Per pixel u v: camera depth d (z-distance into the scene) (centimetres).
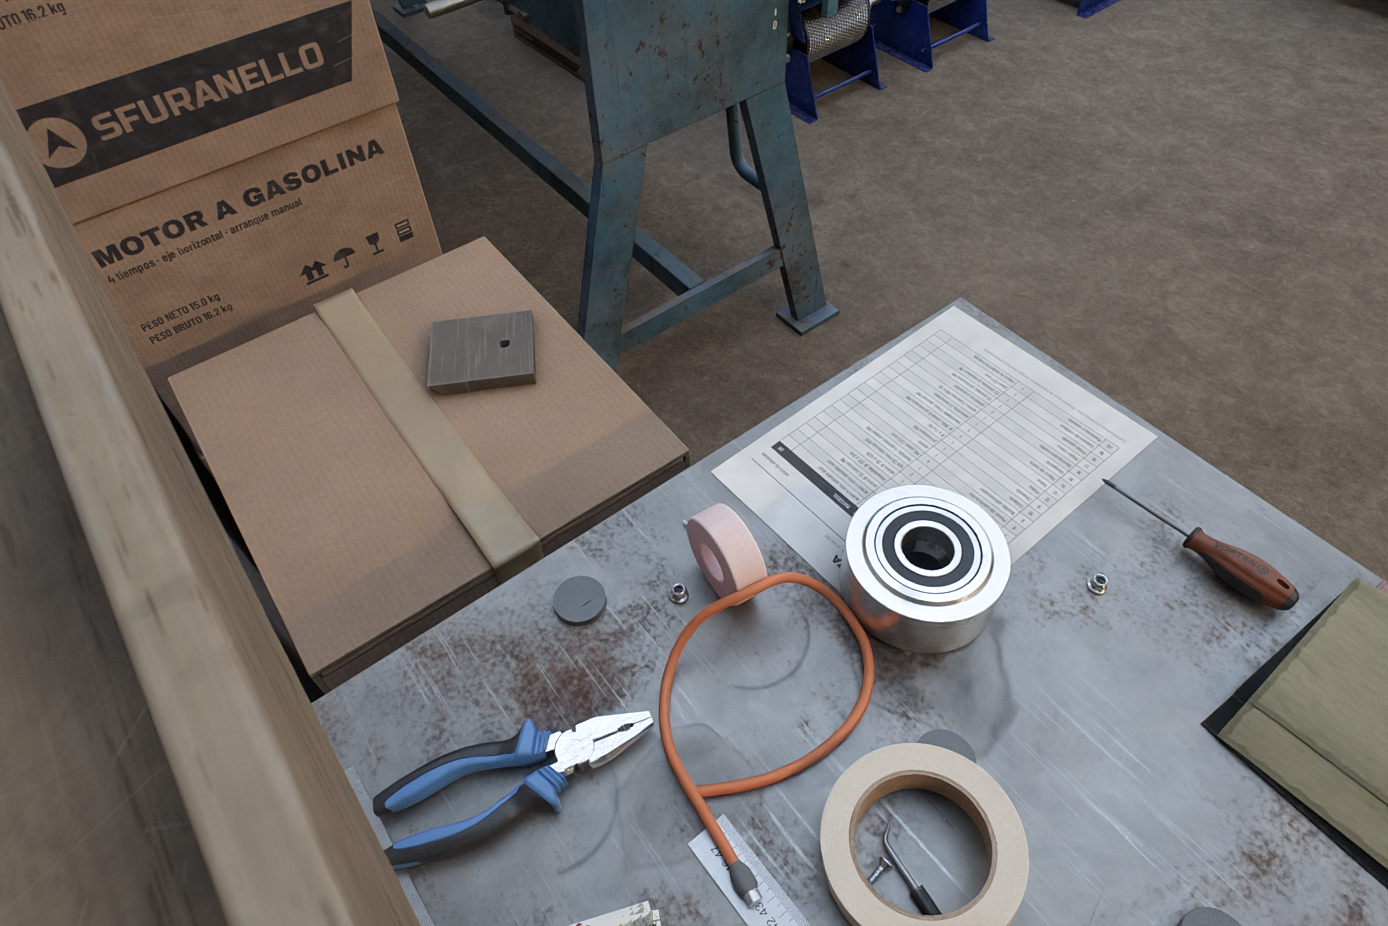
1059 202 230.8
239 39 95.8
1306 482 171.4
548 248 228.6
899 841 52.6
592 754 55.0
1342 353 192.3
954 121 257.2
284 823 8.3
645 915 50.6
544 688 59.8
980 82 270.2
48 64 87.1
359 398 91.8
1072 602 62.1
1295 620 60.4
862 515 61.8
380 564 78.7
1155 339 197.7
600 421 88.3
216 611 10.0
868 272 216.8
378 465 86.0
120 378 13.2
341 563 79.0
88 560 12.4
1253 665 58.5
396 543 80.1
